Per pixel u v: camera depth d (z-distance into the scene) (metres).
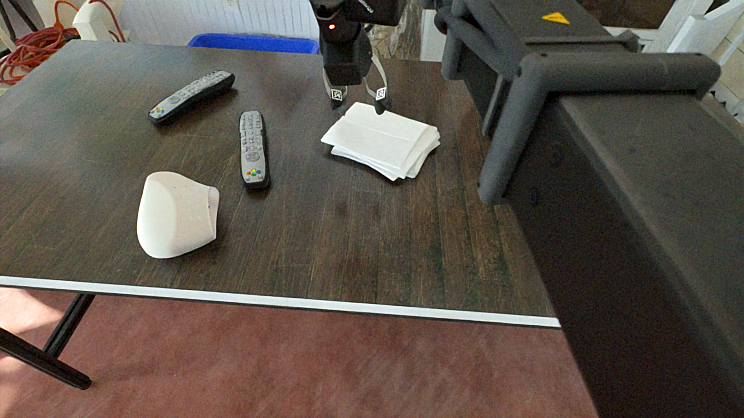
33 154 0.733
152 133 0.785
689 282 0.069
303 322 1.296
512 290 0.568
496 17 0.131
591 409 1.142
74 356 1.200
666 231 0.076
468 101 0.897
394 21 0.357
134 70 0.944
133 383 1.152
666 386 0.072
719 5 1.719
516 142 0.123
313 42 1.751
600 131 0.097
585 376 0.096
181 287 0.555
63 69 0.938
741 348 0.061
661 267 0.073
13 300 1.318
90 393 1.131
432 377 1.189
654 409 0.075
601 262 0.089
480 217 0.660
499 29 0.127
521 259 0.605
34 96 0.859
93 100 0.855
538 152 0.116
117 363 1.189
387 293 0.558
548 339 1.282
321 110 0.856
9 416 1.085
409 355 1.232
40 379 1.152
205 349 1.226
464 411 1.128
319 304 0.558
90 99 0.858
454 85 0.942
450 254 0.607
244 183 0.668
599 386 0.091
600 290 0.089
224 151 0.755
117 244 0.601
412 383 1.176
